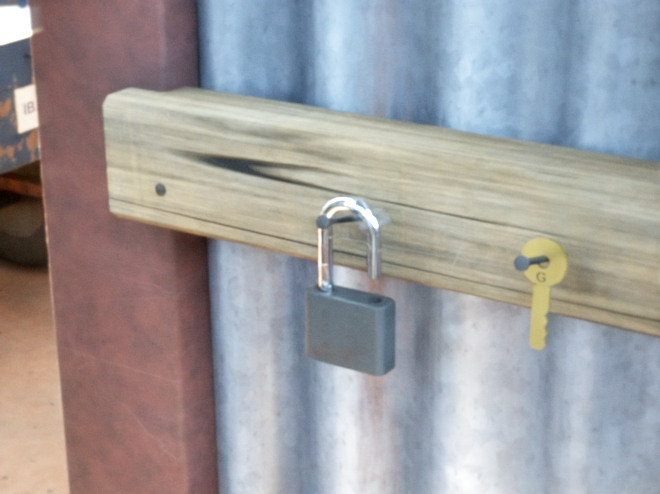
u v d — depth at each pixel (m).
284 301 0.858
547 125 0.733
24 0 4.478
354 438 0.847
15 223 4.683
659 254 0.646
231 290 0.856
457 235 0.700
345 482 0.858
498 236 0.687
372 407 0.841
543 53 0.722
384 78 0.771
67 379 0.916
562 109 0.719
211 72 0.815
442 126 0.749
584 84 0.699
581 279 0.671
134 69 0.808
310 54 0.784
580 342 0.742
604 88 0.692
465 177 0.687
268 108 0.771
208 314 0.875
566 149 0.697
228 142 0.758
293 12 0.792
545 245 0.644
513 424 0.797
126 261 0.857
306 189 0.740
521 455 0.802
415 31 0.756
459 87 0.734
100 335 0.888
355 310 0.703
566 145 0.721
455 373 0.789
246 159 0.755
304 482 0.891
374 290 0.815
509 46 0.723
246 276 0.853
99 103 0.830
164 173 0.788
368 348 0.705
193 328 0.865
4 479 3.473
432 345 0.798
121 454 0.910
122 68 0.813
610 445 0.760
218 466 0.912
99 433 0.915
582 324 0.738
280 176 0.746
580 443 0.761
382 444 0.849
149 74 0.803
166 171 0.787
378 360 0.705
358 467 0.854
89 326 0.890
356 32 0.762
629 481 0.768
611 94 0.692
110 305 0.875
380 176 0.713
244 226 0.769
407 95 0.772
